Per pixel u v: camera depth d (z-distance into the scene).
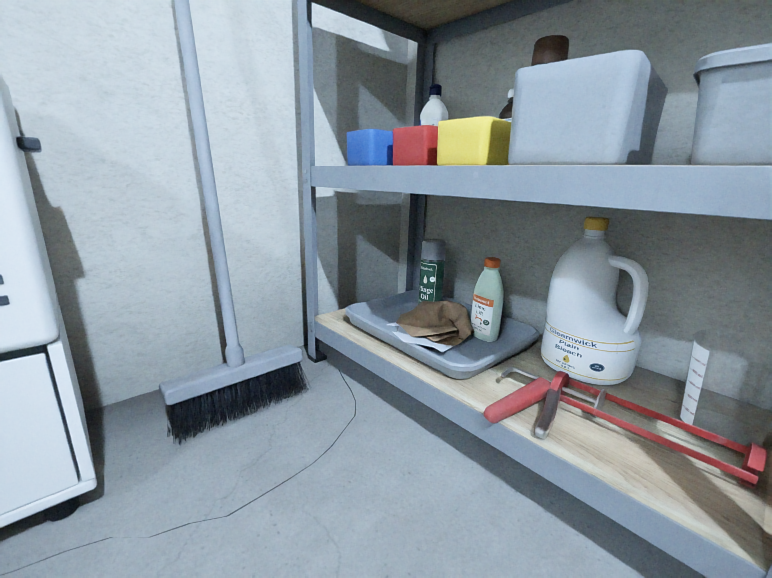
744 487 0.455
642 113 0.474
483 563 0.476
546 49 0.658
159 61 0.692
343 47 0.938
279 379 0.823
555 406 0.564
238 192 0.847
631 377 0.710
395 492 0.580
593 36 0.726
